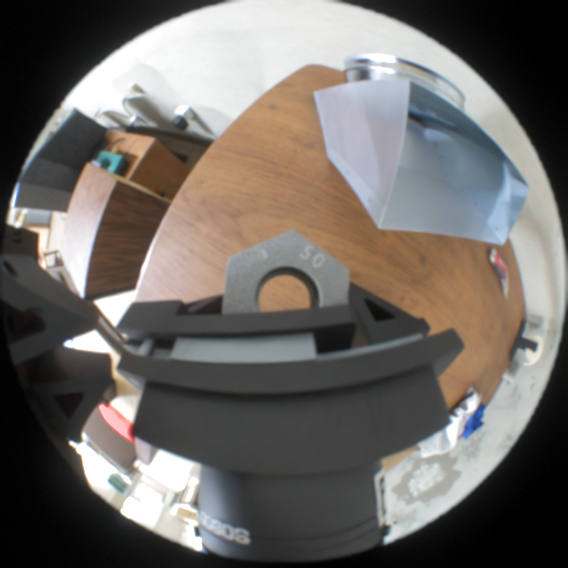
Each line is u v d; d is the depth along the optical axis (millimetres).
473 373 210
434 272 191
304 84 164
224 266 196
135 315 55
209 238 193
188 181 186
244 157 182
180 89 326
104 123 646
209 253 194
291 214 189
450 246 187
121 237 256
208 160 183
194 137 798
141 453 538
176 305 58
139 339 57
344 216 188
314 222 189
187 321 51
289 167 183
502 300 192
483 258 185
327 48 112
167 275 198
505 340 203
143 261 365
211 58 174
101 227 193
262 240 192
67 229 183
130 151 388
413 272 192
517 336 194
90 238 185
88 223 182
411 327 67
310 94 167
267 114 174
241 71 235
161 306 59
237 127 177
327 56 135
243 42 120
